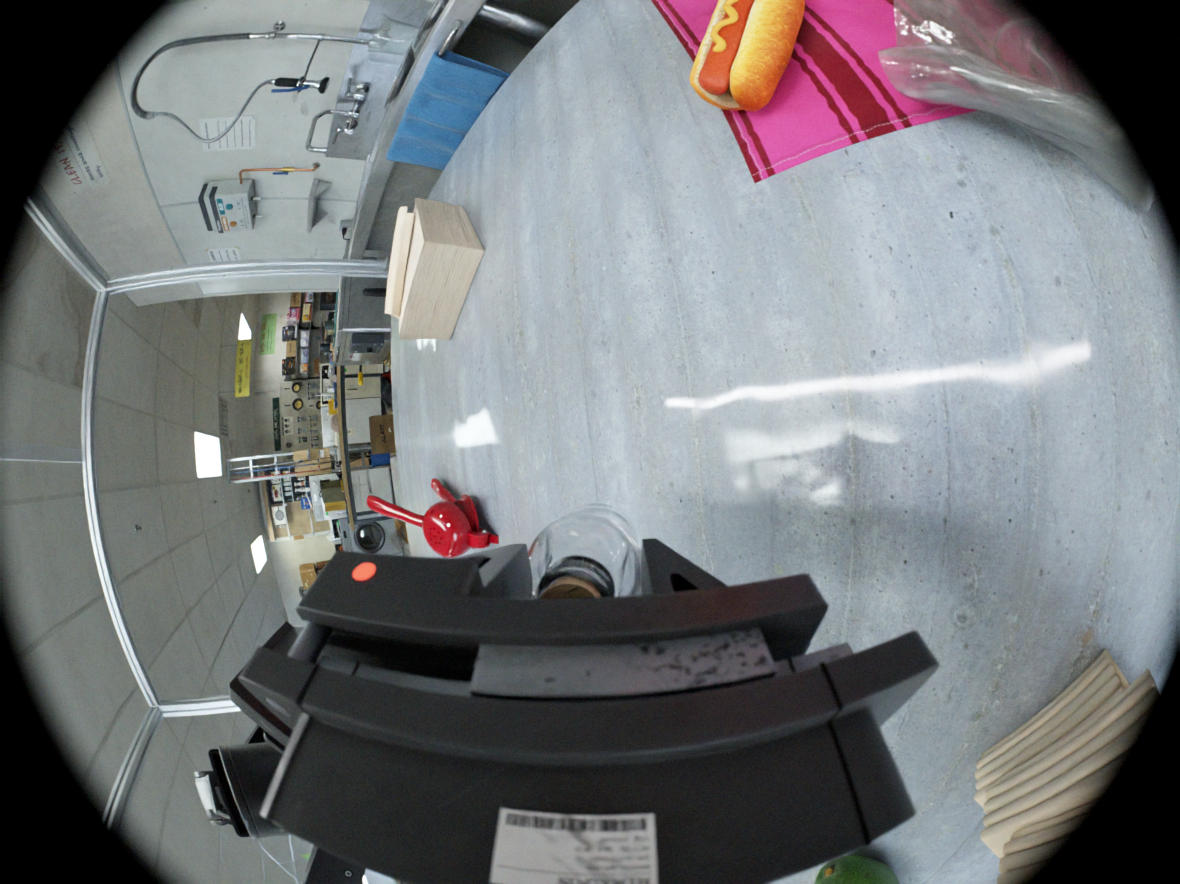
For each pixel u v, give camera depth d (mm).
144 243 730
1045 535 72
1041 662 59
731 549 213
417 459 768
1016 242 68
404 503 953
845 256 141
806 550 176
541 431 362
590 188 275
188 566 1945
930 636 116
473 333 474
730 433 209
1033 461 79
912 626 125
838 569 161
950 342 109
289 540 6171
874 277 132
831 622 162
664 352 240
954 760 83
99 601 549
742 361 198
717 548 221
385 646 51
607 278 273
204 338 2741
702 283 210
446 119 521
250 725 1970
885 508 141
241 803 54
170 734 688
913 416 128
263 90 494
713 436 218
